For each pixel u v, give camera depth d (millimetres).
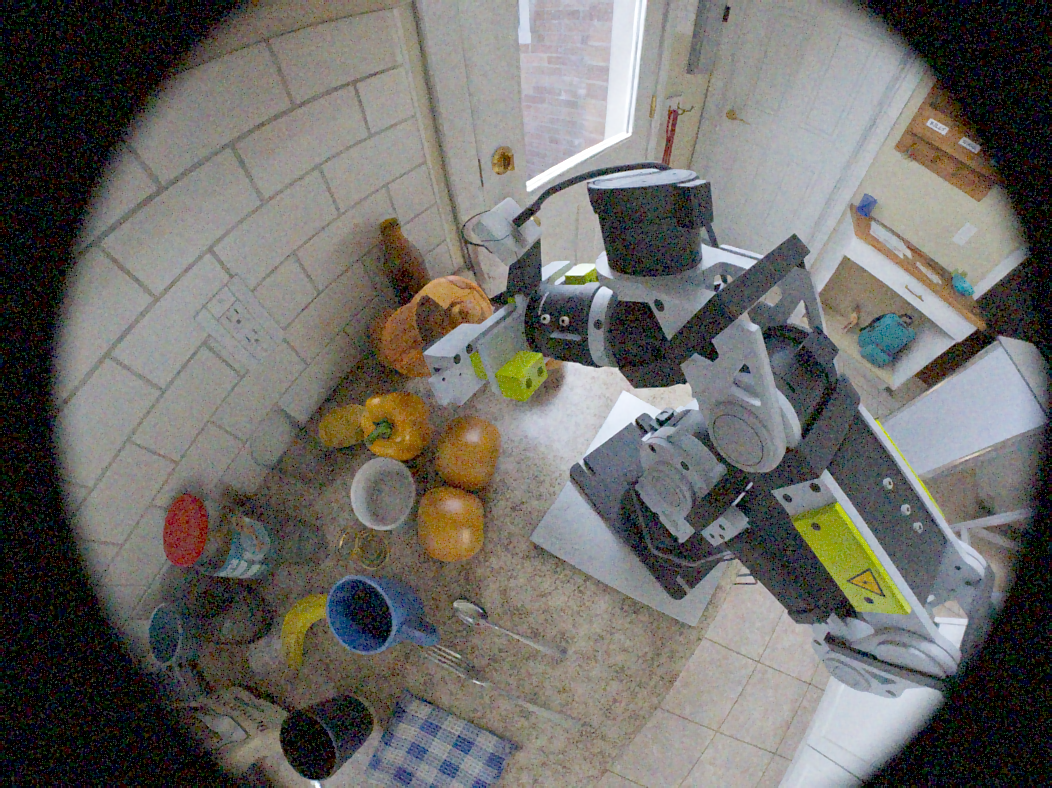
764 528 195
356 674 283
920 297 933
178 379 231
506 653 312
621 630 324
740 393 140
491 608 340
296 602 301
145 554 225
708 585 336
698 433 236
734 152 1463
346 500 398
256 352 317
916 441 1038
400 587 309
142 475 211
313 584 337
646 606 337
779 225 1627
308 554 357
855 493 118
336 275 383
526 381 236
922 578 93
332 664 285
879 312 1398
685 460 225
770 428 130
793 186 1380
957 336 885
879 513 112
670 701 871
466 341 221
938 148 657
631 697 280
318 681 270
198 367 251
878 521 110
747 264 158
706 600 327
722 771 683
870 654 110
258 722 188
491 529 387
